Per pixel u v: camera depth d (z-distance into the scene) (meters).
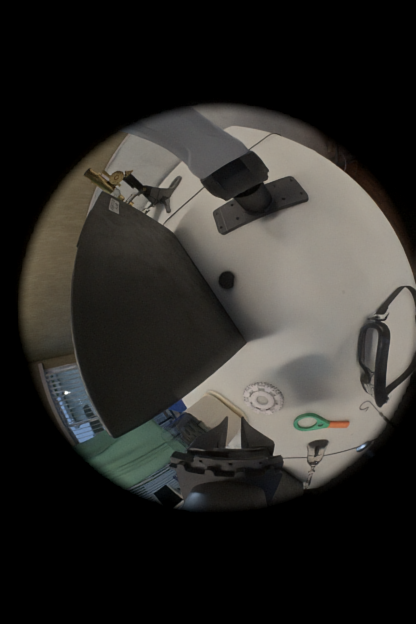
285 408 0.219
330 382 0.167
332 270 0.159
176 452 0.057
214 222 0.271
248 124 0.162
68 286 0.519
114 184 0.182
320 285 0.175
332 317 0.167
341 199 0.112
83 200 0.215
